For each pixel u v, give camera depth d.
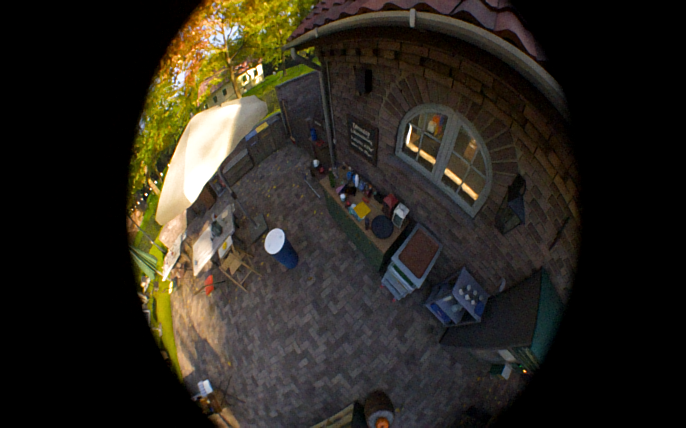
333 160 2.811
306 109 4.969
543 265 0.414
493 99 0.526
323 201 3.345
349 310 2.136
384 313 2.079
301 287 2.339
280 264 2.559
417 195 1.653
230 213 2.313
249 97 1.817
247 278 2.349
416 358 1.592
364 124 1.723
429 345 1.677
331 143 2.547
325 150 3.144
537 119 0.252
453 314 1.517
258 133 3.843
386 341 1.824
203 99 5.523
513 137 0.512
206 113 1.019
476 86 0.555
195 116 0.928
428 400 1.068
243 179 4.020
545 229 0.395
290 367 1.533
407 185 1.715
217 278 2.233
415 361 1.565
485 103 0.582
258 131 3.843
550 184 0.301
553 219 0.304
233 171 3.718
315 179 3.742
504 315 0.698
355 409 1.009
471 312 1.106
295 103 4.507
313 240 2.835
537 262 0.489
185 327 1.145
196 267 1.589
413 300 2.147
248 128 1.273
